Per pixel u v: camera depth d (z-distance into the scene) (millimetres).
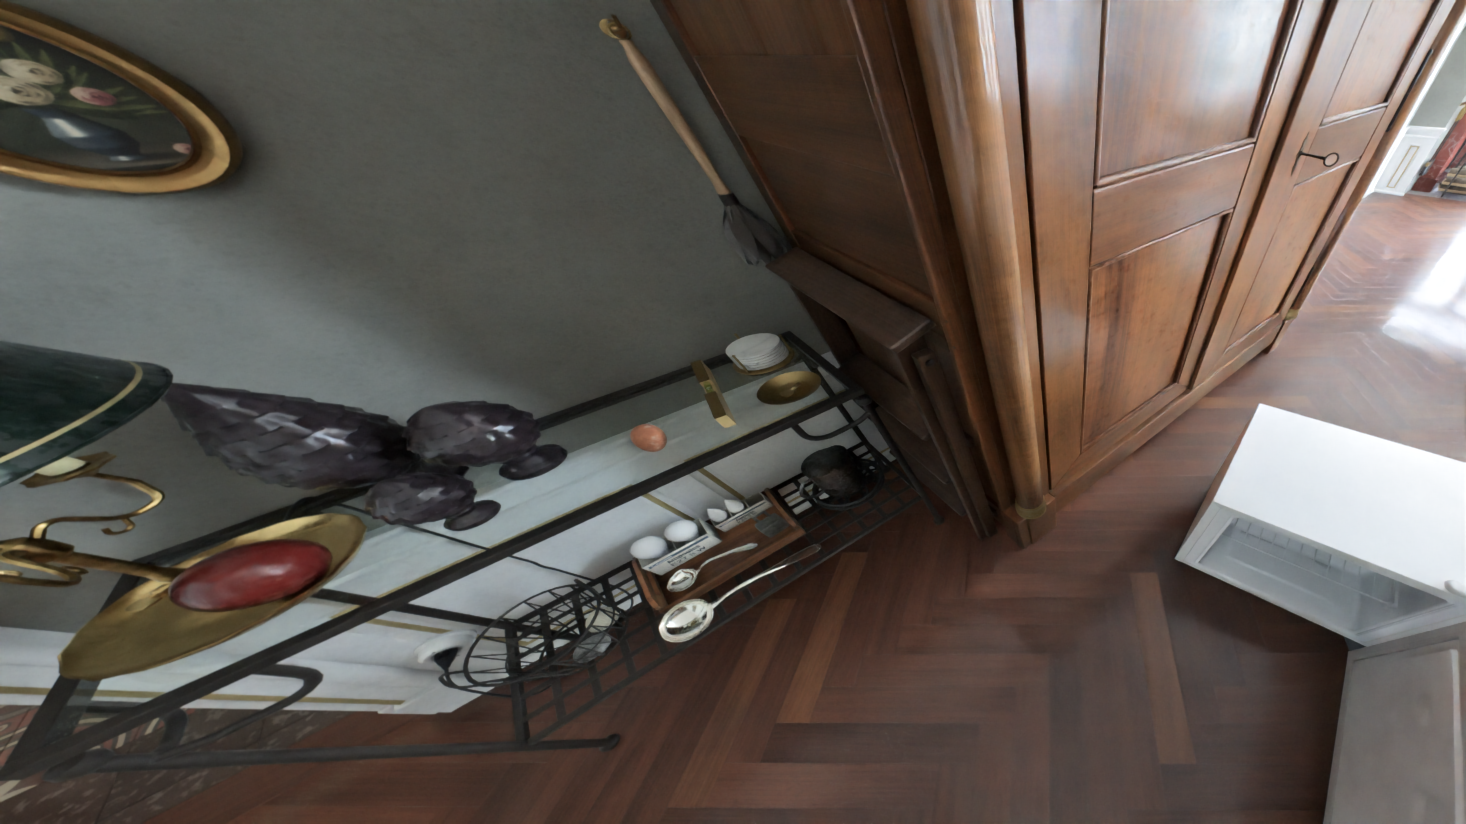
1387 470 974
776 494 1251
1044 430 960
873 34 366
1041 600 1188
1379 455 1008
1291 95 815
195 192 495
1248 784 887
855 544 1334
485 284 685
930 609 1176
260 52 474
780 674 1063
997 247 504
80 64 415
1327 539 846
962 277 592
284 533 606
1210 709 987
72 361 411
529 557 965
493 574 936
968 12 339
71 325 492
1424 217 3493
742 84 578
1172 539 1322
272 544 522
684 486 1108
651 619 982
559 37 597
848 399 836
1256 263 1203
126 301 505
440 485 573
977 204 460
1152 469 1536
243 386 591
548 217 688
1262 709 985
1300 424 1094
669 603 1004
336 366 634
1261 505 910
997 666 1065
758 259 855
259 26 466
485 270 676
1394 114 1248
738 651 1106
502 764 941
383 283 619
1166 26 535
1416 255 2917
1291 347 2106
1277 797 871
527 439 653
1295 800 867
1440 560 807
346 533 605
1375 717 824
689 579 1046
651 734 976
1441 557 811
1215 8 573
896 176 460
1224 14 590
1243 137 813
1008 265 531
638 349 875
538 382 800
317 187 543
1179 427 1697
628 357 872
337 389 647
